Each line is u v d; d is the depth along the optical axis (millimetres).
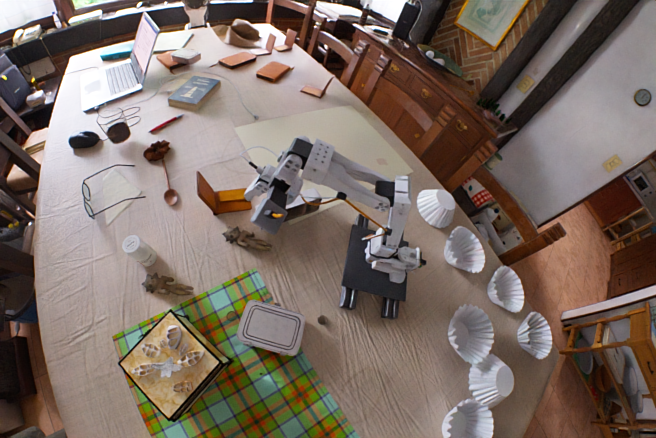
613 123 883
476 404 390
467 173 777
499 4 1105
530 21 1017
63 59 1043
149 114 621
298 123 746
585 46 802
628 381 897
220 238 493
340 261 538
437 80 1266
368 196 297
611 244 2791
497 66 1366
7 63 629
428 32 1599
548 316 1566
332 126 781
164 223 473
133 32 1267
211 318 407
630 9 503
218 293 434
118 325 346
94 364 296
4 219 757
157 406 249
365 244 535
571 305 1717
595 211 2911
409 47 1533
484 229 1499
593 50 777
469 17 1325
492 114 1194
